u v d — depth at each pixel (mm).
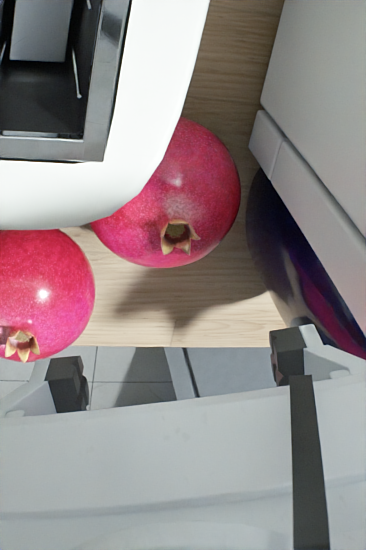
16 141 186
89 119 186
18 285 358
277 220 388
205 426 140
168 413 146
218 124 404
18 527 118
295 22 328
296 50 327
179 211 339
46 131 191
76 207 206
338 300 329
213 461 128
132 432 141
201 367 1394
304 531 90
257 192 416
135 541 92
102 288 468
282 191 345
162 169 331
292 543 95
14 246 364
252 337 530
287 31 339
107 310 482
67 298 373
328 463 122
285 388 150
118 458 133
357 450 124
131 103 187
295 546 87
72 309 379
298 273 360
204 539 91
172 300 488
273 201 396
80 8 244
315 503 97
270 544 93
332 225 288
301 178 321
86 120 186
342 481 118
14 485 127
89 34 192
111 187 203
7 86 220
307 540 88
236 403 146
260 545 92
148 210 337
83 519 119
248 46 373
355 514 110
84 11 221
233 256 473
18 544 113
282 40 346
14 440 143
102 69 177
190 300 492
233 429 137
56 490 125
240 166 426
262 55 379
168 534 92
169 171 331
